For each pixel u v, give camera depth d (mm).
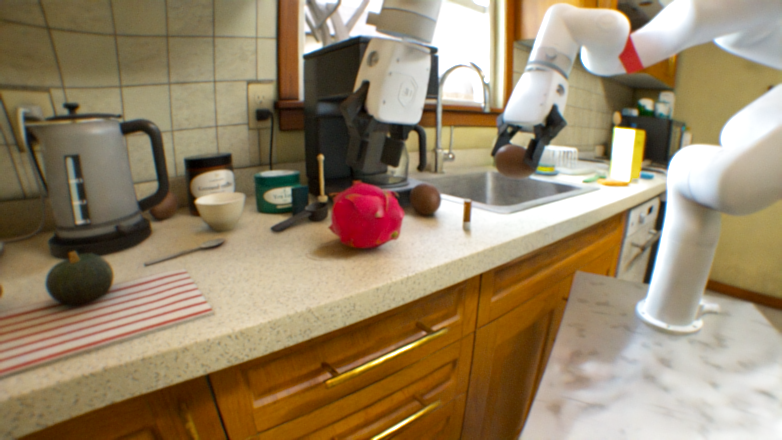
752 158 385
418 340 503
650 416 369
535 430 373
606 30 496
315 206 693
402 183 792
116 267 453
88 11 582
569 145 1914
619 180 1132
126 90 662
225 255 508
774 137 376
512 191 1263
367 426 556
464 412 731
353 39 623
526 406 967
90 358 261
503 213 730
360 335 496
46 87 572
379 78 422
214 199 650
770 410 364
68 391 237
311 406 463
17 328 292
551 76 546
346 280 436
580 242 891
